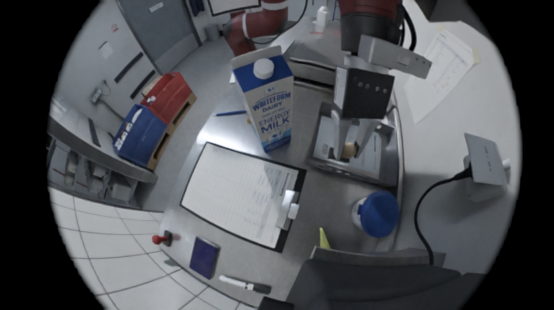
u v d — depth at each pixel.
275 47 0.172
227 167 0.369
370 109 0.174
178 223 0.304
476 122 0.082
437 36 0.138
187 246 0.278
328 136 0.396
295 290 0.082
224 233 0.302
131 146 0.900
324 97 0.470
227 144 0.402
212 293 0.219
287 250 0.285
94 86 0.607
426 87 0.243
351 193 0.336
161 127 1.267
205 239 0.292
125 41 0.795
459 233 0.077
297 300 0.065
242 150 0.393
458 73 0.110
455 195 0.118
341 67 0.156
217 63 2.089
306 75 0.478
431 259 0.075
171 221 0.305
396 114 0.382
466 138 0.070
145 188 1.185
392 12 0.068
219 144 0.400
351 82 0.150
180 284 0.188
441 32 0.115
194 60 2.281
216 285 0.236
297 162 0.376
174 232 0.292
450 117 0.158
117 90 1.121
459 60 0.093
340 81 0.168
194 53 2.470
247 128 0.423
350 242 0.284
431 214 0.166
